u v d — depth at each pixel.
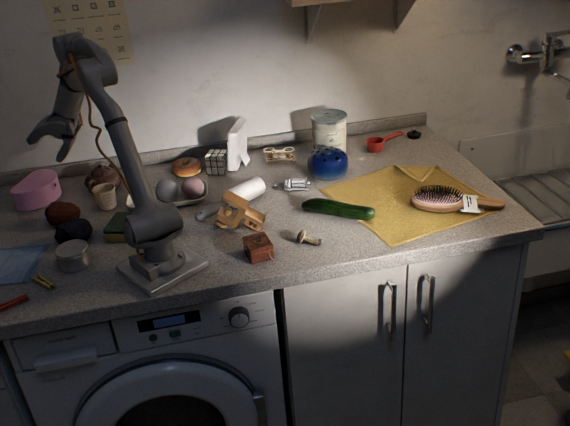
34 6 1.526
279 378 1.452
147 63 1.657
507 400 2.023
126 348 1.300
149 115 1.730
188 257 1.297
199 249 1.351
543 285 2.436
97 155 1.754
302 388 1.458
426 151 1.743
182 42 1.651
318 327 1.373
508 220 1.375
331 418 1.535
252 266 1.277
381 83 1.843
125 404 1.323
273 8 1.661
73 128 1.505
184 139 1.789
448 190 1.426
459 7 1.780
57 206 1.469
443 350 1.504
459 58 1.860
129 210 1.538
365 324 1.401
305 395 1.472
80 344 1.269
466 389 1.599
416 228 1.368
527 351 2.220
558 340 2.261
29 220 1.525
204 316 1.305
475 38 1.840
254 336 1.370
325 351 1.415
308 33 1.706
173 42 1.645
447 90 1.905
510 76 1.931
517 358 2.192
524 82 1.954
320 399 1.491
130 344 1.297
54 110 1.480
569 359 1.983
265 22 1.675
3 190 1.694
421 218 1.407
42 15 1.540
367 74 1.818
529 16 1.844
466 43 1.841
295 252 1.314
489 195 1.485
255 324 1.348
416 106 1.909
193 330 1.317
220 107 1.766
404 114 1.913
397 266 1.302
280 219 1.447
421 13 1.762
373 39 1.769
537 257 1.881
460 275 1.393
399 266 1.338
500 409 1.674
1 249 1.398
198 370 1.334
